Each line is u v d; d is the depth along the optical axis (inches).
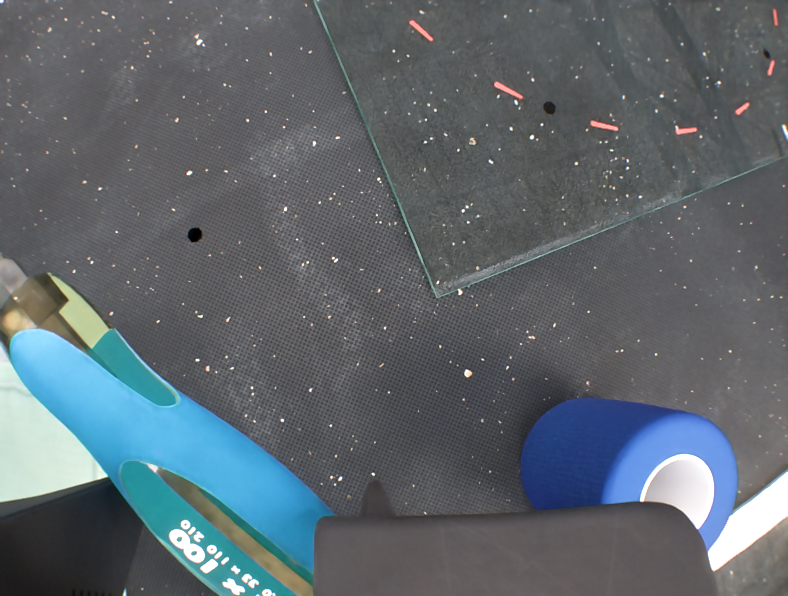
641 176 9.64
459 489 8.91
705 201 9.76
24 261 8.39
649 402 9.36
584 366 9.27
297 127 9.05
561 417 8.37
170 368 8.57
